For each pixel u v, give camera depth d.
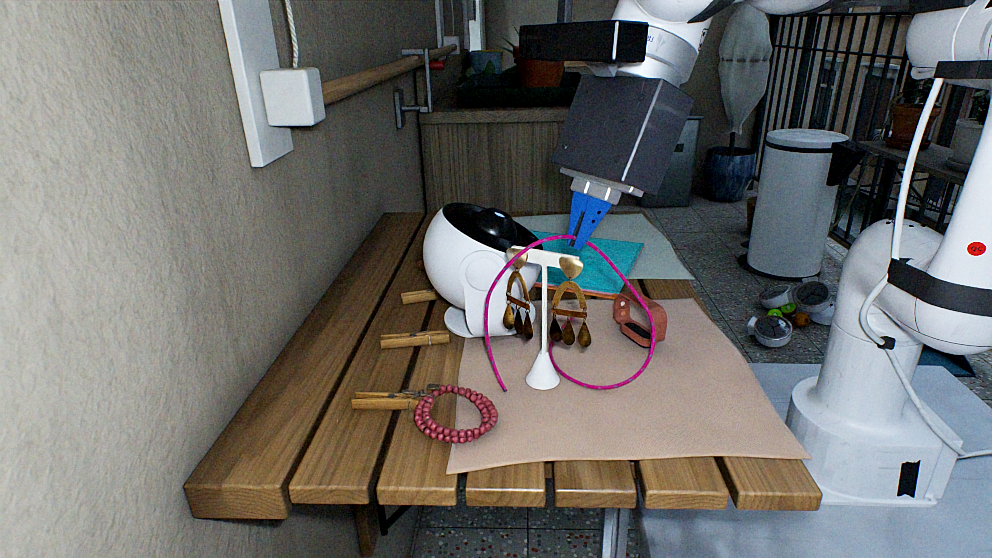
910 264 0.478
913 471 0.573
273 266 0.592
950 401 0.747
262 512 0.439
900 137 1.984
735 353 0.584
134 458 0.381
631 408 0.506
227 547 0.498
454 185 1.447
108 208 0.359
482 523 1.330
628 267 0.781
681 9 0.416
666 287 0.733
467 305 0.578
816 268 2.502
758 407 0.503
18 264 0.295
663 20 0.437
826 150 2.267
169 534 0.418
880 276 0.506
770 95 3.465
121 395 0.369
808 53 3.021
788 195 2.372
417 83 1.338
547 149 1.402
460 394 0.507
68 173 0.327
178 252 0.430
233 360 0.510
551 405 0.512
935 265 0.436
